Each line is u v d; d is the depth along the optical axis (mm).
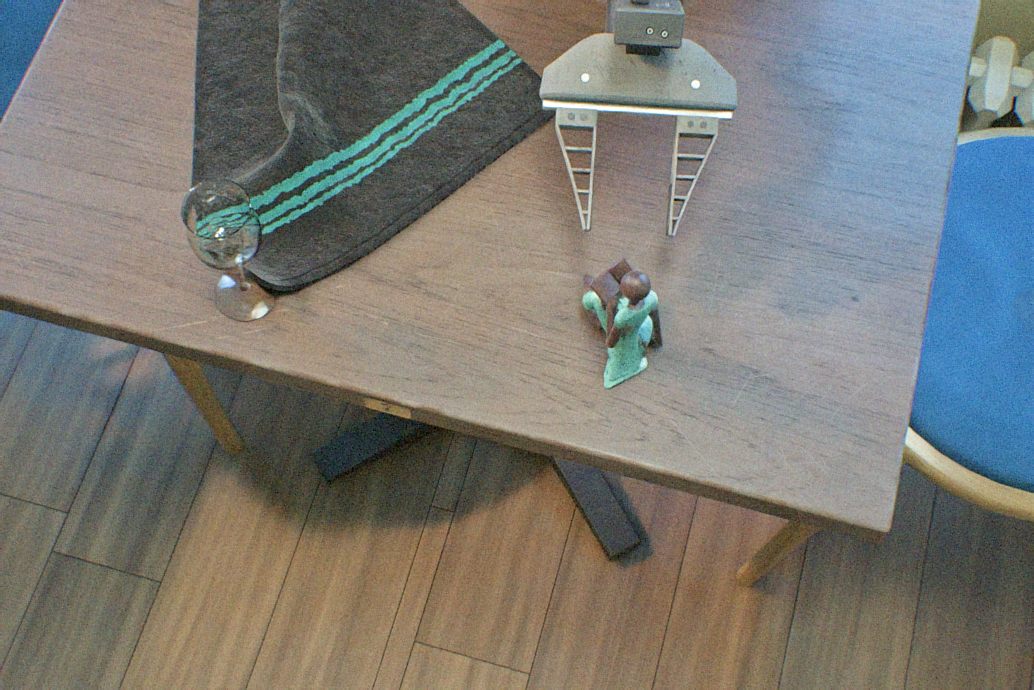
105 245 1012
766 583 1664
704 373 972
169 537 1683
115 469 1719
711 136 946
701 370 973
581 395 965
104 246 1011
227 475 1716
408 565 1671
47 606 1648
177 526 1689
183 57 1081
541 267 1006
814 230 1020
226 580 1662
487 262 1007
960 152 1360
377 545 1681
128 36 1089
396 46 1081
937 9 1104
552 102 947
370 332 984
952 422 1240
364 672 1618
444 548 1680
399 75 1070
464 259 1008
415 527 1690
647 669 1621
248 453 1729
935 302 1282
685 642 1634
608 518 1666
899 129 1057
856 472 942
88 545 1679
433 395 964
